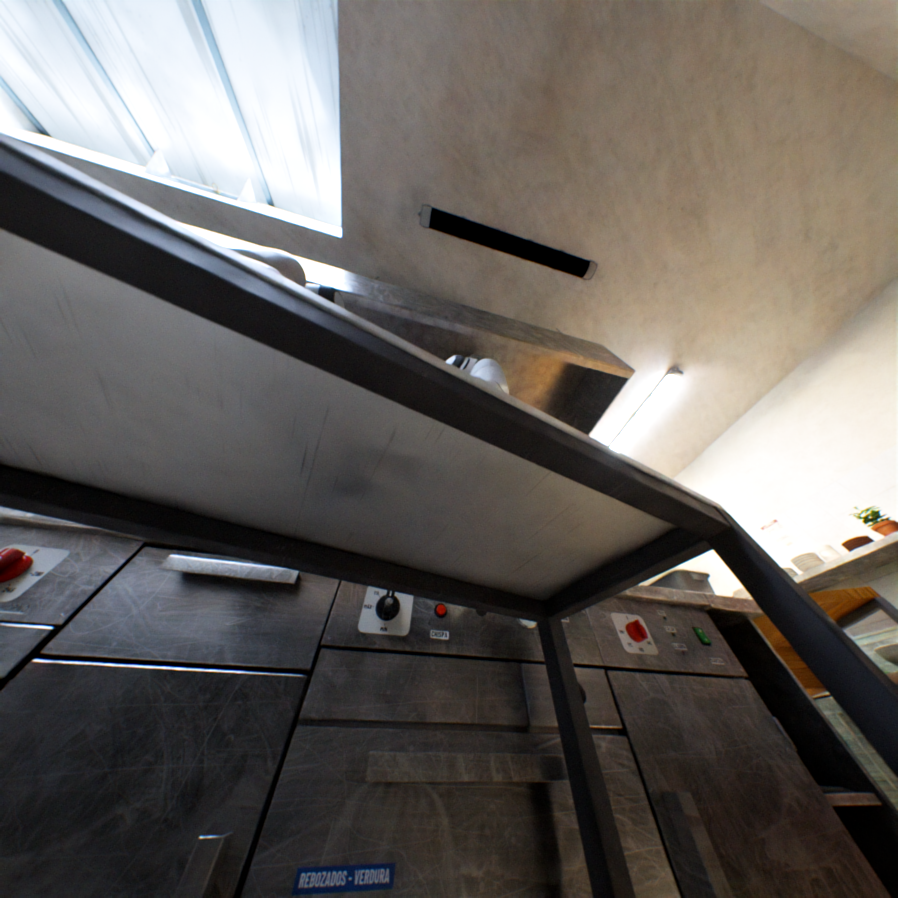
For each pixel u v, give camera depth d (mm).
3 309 208
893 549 1660
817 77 1405
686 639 679
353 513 372
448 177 1646
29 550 489
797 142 1550
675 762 493
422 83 1421
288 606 526
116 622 450
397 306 1281
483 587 508
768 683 740
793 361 2376
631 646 631
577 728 412
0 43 1625
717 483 2848
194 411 267
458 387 225
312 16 1406
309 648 486
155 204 1729
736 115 1487
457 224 1722
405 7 1280
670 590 752
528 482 331
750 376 2467
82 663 407
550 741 471
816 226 1788
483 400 232
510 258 1905
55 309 208
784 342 2271
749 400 2626
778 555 2292
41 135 1963
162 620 465
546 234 1819
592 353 1539
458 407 224
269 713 416
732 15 1291
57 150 1579
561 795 426
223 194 2036
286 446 295
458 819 384
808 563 1976
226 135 1882
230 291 170
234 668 510
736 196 1696
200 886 289
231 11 1423
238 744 387
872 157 1587
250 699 422
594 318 2156
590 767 384
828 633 245
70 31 1551
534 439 245
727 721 565
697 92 1437
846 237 1825
